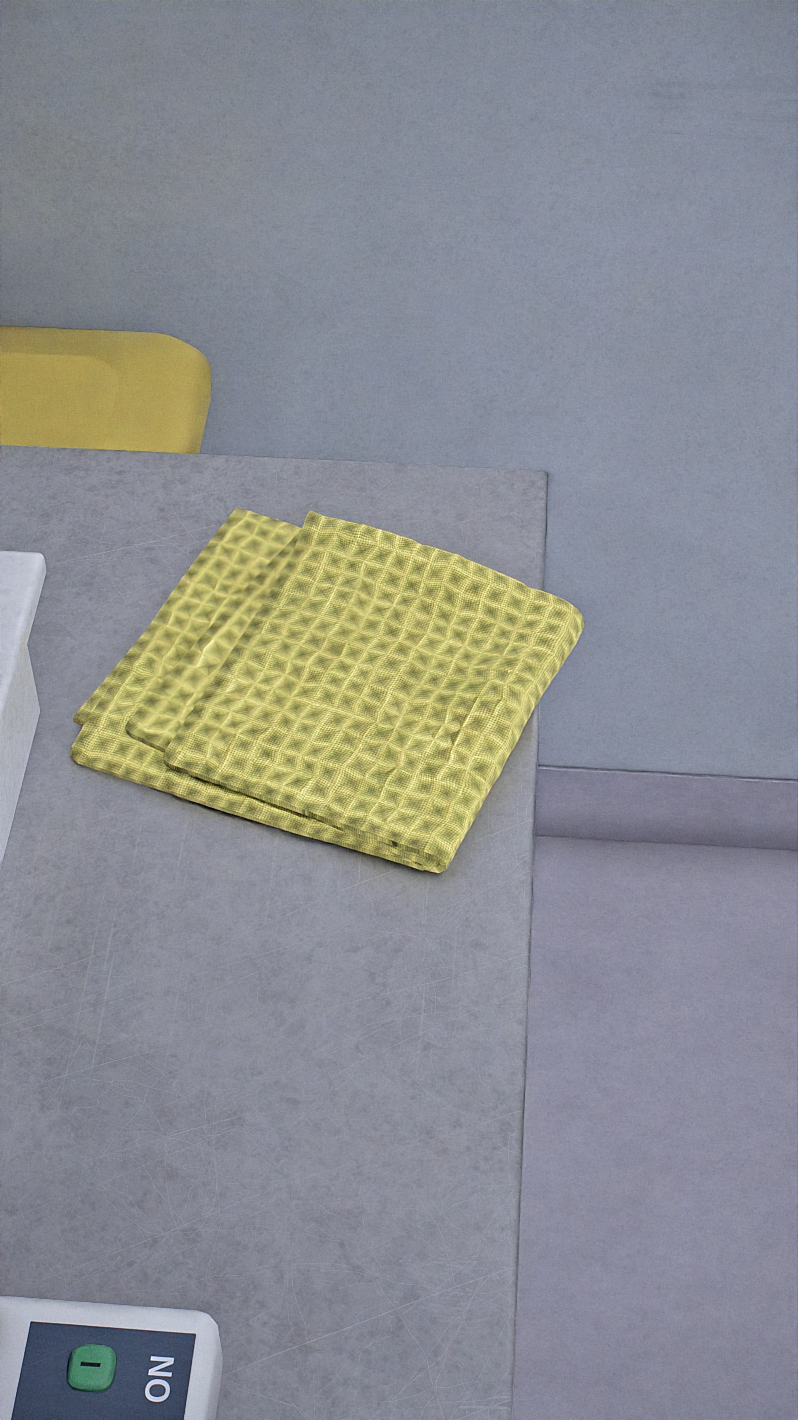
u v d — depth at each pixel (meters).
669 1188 1.675
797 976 1.812
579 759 1.835
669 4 1.280
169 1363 0.600
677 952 1.830
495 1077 0.711
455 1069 0.713
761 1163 1.689
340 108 1.355
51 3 1.312
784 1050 1.762
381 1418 0.630
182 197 1.417
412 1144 0.694
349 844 0.772
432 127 1.360
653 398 1.519
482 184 1.391
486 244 1.428
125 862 0.773
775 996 1.798
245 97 1.354
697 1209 1.662
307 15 1.305
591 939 1.839
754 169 1.366
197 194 1.414
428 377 1.521
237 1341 0.647
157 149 1.389
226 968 0.742
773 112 1.332
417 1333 0.649
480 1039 0.721
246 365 1.525
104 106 1.367
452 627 0.838
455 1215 0.676
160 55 1.335
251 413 1.560
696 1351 1.581
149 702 0.815
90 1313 0.611
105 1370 0.596
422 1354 0.644
